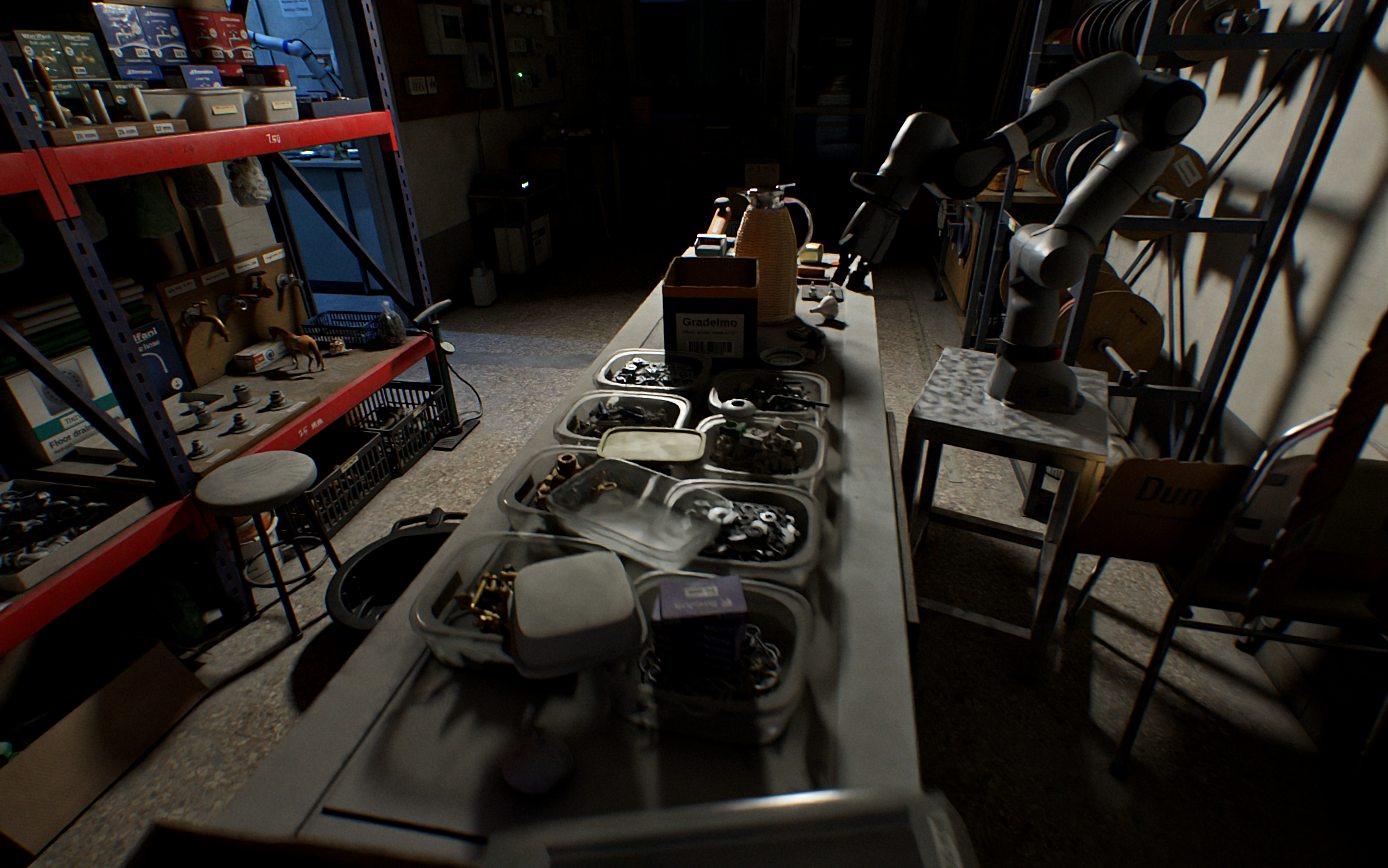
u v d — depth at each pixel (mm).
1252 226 1822
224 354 2404
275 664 1797
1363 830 1402
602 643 669
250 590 1901
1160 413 2410
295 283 2614
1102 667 1771
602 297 4514
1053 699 1684
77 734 1475
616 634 671
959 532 2277
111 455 1904
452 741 674
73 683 1669
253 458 1836
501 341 3832
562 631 655
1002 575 2087
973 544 2221
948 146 1335
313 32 4374
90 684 1672
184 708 1653
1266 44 1636
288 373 2420
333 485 2257
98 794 1472
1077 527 1391
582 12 6024
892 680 730
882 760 647
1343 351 1586
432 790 629
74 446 1934
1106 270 2642
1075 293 2026
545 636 650
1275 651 1719
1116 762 1497
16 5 2005
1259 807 1443
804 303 1855
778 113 7130
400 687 730
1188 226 1848
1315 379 1668
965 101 6806
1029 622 1913
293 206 4369
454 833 598
